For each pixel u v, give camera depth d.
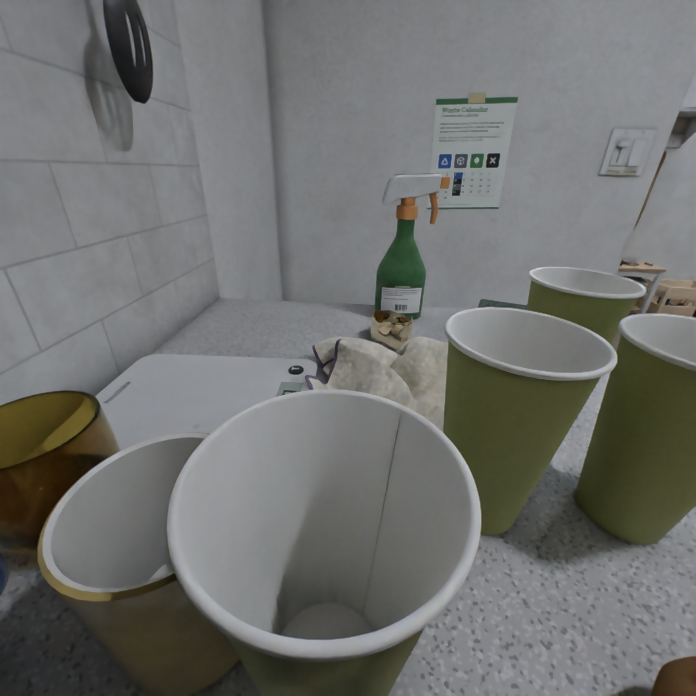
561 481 0.283
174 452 0.187
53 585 0.117
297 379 0.380
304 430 0.147
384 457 0.146
